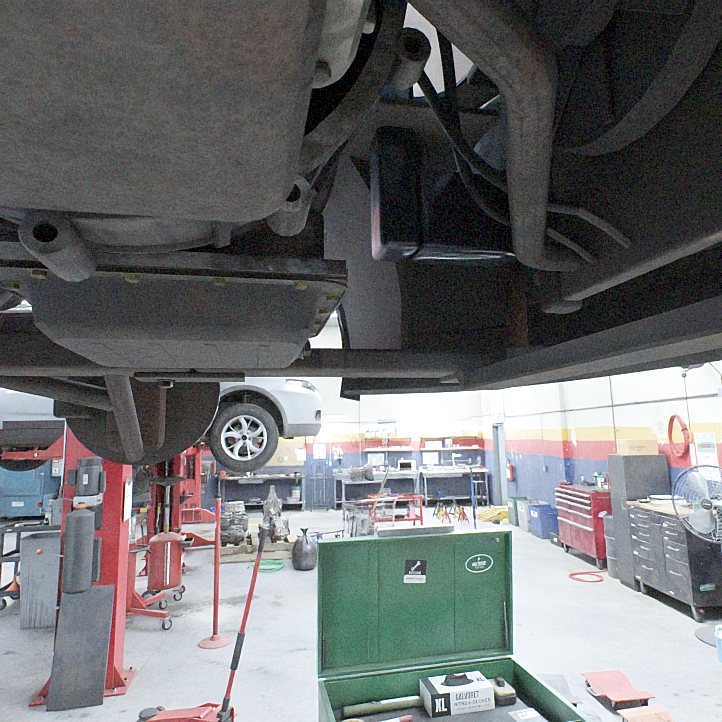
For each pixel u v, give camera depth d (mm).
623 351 435
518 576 6599
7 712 3547
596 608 5358
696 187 506
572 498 7408
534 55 307
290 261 444
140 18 138
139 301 438
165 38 145
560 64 656
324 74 295
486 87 1059
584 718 1609
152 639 4777
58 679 3613
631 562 5934
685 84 506
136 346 479
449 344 1192
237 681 3919
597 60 572
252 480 12684
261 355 542
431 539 2055
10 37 144
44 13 136
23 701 3691
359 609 1981
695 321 377
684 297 809
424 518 11261
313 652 4413
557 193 735
